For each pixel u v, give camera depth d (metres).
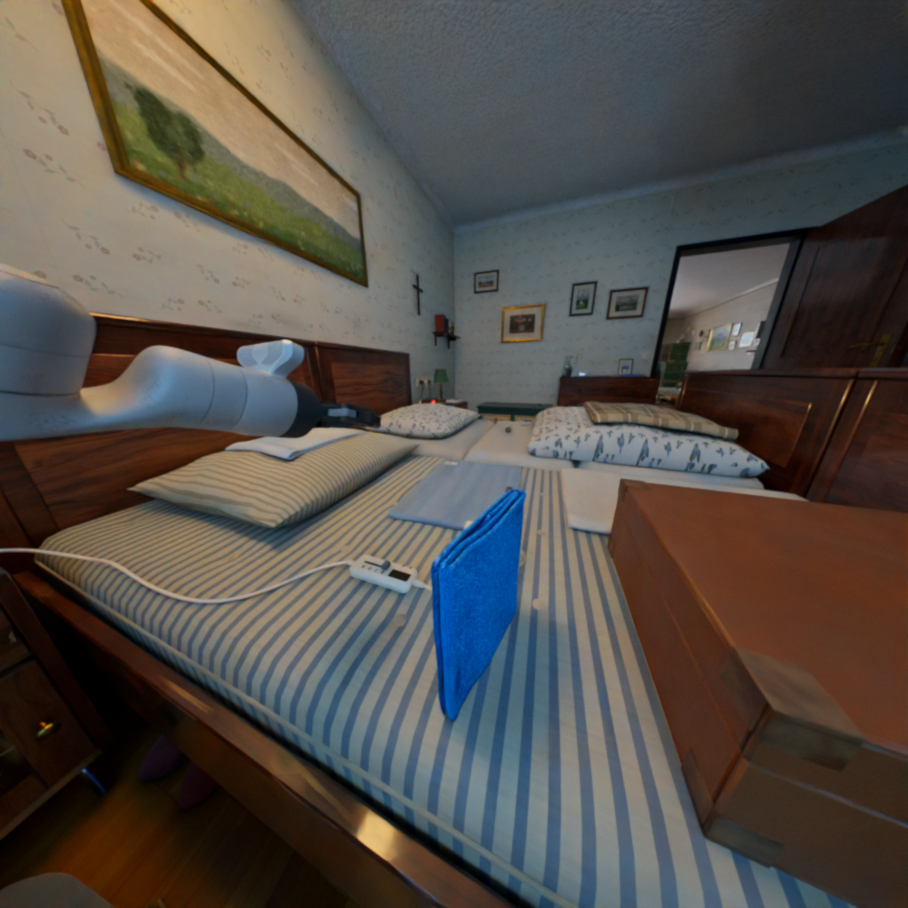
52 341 0.146
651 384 2.363
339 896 0.439
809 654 0.191
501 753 0.255
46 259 0.632
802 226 2.091
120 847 0.485
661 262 2.444
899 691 0.169
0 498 0.576
